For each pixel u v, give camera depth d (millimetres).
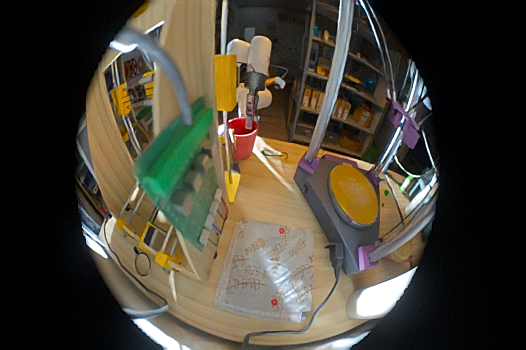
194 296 176
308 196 328
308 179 324
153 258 204
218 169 203
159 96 65
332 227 250
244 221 301
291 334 134
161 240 210
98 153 143
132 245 202
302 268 232
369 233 219
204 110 118
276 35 3271
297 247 265
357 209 247
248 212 323
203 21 74
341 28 131
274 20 2897
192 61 88
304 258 247
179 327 115
